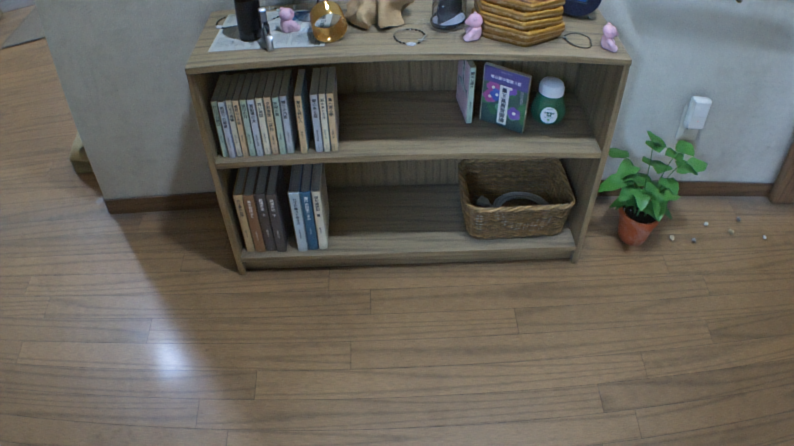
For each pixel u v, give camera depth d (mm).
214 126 1266
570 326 1450
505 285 1534
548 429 1269
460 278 1549
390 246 1530
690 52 1387
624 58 1117
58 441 1209
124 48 1305
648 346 1406
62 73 1329
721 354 1382
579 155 1308
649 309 1480
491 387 1342
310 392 1331
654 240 1640
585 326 1449
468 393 1332
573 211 1544
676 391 1320
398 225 1578
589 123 1374
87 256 1592
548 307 1488
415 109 1399
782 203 1759
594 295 1512
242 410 1296
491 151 1299
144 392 1314
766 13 1281
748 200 1762
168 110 1457
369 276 1552
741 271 1563
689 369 1358
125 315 1459
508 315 1473
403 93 1444
